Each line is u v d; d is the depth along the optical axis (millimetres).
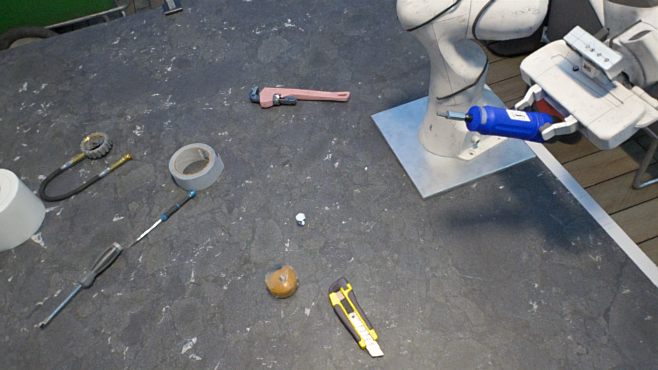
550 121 716
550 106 2155
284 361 841
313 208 1037
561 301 858
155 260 996
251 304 914
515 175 1038
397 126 1143
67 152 1221
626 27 735
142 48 1472
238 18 1522
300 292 919
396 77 1274
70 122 1292
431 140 1066
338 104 1232
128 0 2707
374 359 828
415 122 1145
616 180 2027
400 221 995
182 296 939
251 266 965
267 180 1099
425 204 1015
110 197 1114
